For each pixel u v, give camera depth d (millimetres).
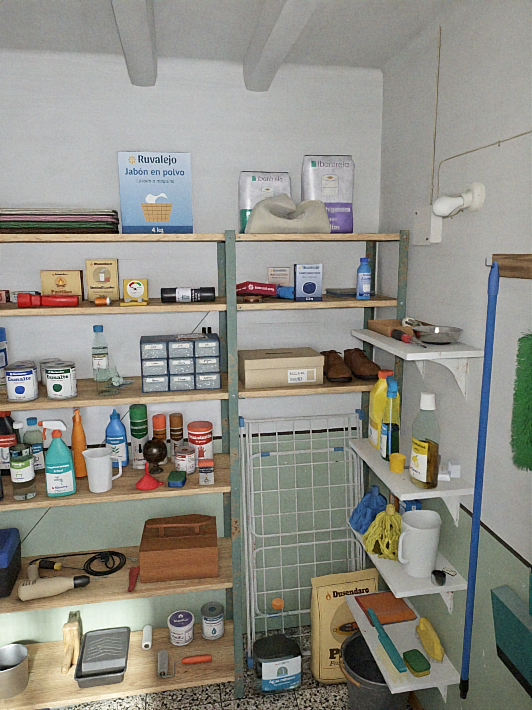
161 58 2008
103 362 2109
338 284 2317
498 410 1490
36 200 2042
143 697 2199
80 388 2025
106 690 2109
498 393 1486
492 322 1431
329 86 2152
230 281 1864
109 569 2186
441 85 1723
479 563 1617
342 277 2314
